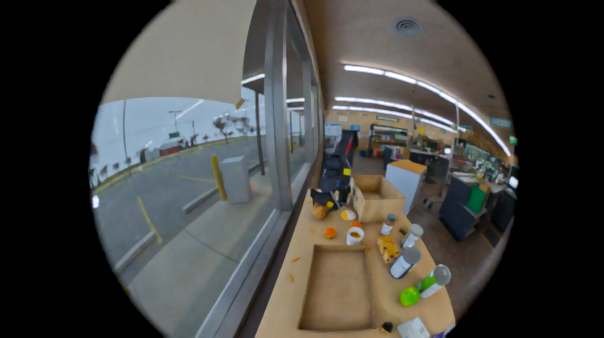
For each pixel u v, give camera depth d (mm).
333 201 550
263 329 117
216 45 139
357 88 3993
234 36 173
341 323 133
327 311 176
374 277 256
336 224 538
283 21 337
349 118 9700
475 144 2301
